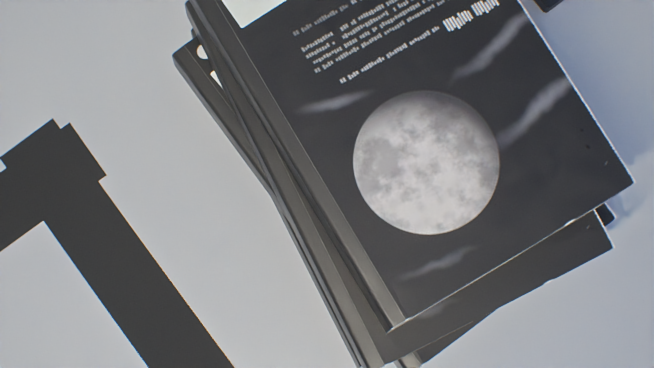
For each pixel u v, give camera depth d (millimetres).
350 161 524
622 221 629
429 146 526
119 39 646
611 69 644
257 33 534
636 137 637
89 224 628
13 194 630
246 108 555
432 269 515
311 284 623
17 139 636
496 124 528
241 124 571
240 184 632
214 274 623
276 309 620
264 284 623
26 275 623
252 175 633
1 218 628
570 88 531
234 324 619
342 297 540
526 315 620
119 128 637
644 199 631
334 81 530
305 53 532
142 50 645
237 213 629
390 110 528
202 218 629
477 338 618
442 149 526
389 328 513
